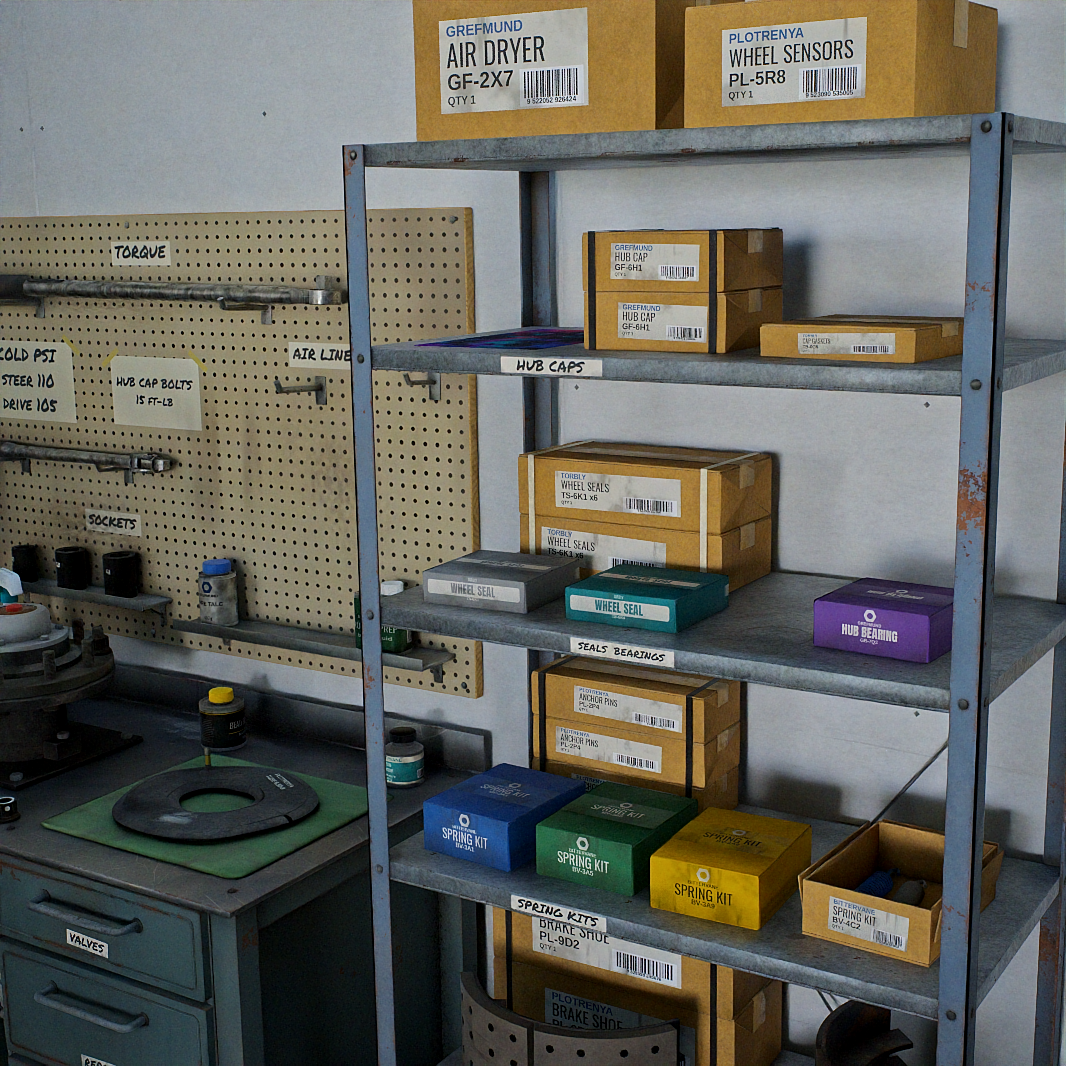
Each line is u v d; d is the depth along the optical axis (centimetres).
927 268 220.6
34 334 317.9
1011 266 214.4
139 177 298.4
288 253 278.7
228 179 286.7
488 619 212.0
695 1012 235.0
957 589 174.7
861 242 225.1
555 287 253.6
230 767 272.0
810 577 233.4
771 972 196.6
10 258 317.8
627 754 240.4
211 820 247.7
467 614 214.9
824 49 184.2
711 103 193.6
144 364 302.6
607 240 201.6
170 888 229.2
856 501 232.3
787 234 230.9
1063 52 206.1
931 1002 185.5
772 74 188.4
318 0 268.9
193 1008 230.4
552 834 219.5
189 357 296.0
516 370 201.3
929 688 178.9
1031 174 210.9
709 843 212.8
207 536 301.6
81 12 299.1
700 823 219.9
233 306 275.8
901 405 226.1
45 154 311.0
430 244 262.0
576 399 255.1
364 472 217.2
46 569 328.4
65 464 319.6
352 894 256.7
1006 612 211.1
